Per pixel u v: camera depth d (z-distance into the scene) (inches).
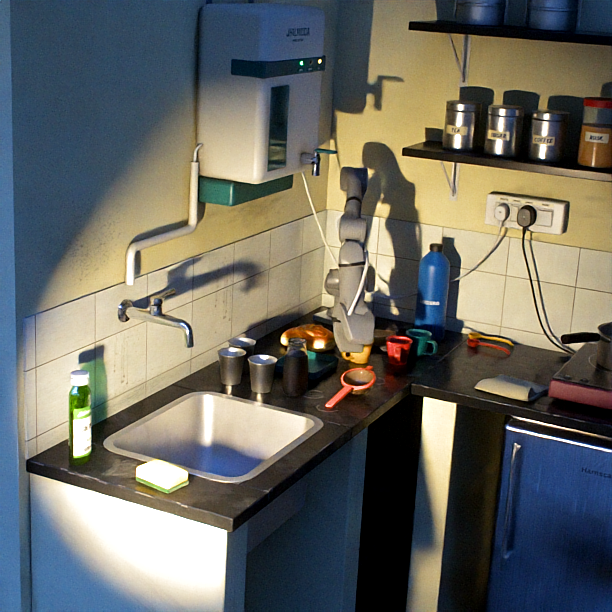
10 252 89.45
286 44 107.08
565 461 112.32
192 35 106.41
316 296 139.86
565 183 125.10
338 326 117.47
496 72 125.81
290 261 131.89
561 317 128.25
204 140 108.68
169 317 101.18
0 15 84.78
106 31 94.87
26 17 85.99
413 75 130.19
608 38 111.30
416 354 124.47
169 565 90.77
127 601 93.65
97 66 94.59
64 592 96.66
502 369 122.35
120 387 105.06
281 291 131.13
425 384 116.68
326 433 103.13
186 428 109.66
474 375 120.07
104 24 94.48
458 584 128.29
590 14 119.96
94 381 101.24
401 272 135.88
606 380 113.19
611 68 120.21
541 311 129.15
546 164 118.32
